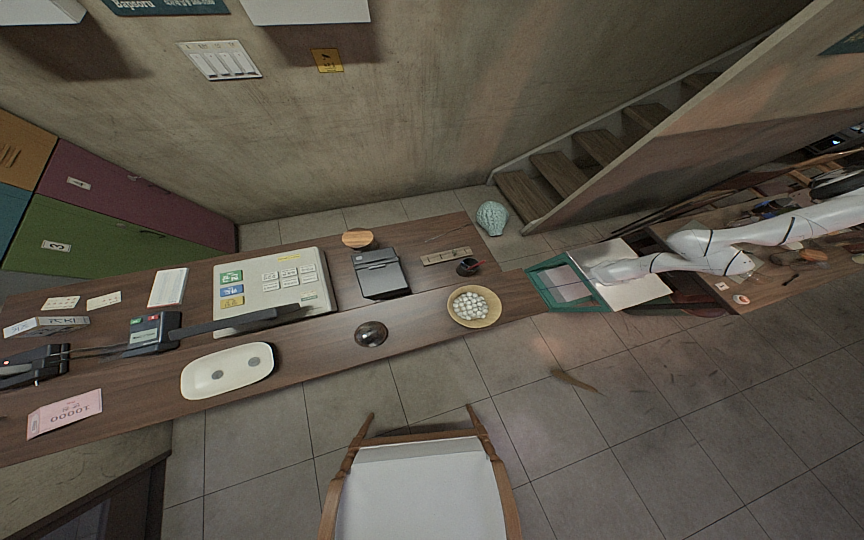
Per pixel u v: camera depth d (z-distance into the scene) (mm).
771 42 534
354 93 1007
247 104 940
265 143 1135
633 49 1146
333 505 681
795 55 582
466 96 1165
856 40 583
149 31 678
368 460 833
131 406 413
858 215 488
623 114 1585
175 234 1182
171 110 892
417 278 694
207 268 671
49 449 380
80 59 698
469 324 469
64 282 777
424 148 1455
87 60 704
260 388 437
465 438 944
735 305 922
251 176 1318
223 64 791
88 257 816
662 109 1514
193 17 673
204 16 677
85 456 878
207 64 777
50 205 773
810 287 982
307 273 619
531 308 541
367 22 784
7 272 647
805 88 748
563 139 1693
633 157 921
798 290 972
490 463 834
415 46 891
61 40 652
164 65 760
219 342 470
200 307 619
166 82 804
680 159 1073
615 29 1025
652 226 1093
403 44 874
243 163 1217
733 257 636
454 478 795
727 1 1030
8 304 595
